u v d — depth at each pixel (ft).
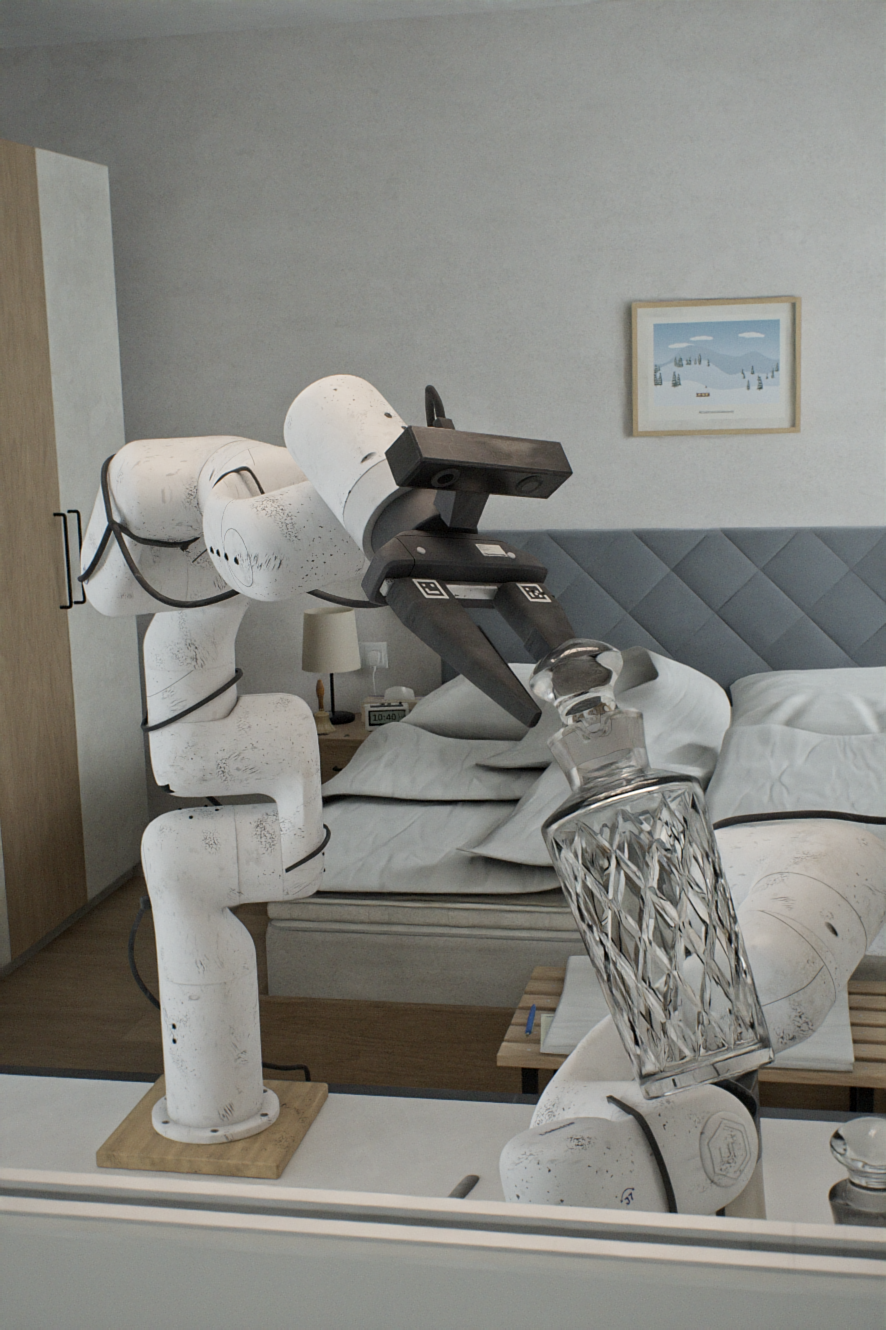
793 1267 1.049
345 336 17.135
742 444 16.506
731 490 16.608
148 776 18.469
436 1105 5.666
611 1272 1.050
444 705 14.321
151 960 15.246
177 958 5.276
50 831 15.365
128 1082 5.928
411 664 17.613
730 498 16.624
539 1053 9.128
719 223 16.179
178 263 17.361
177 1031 5.328
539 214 16.515
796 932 3.533
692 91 16.014
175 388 17.609
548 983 10.144
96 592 4.829
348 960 10.899
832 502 16.427
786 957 3.484
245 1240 1.103
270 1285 1.096
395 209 16.799
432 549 3.423
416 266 16.857
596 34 16.102
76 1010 14.109
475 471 3.369
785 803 11.358
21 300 14.719
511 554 3.546
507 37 16.278
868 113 15.725
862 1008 9.636
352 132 16.751
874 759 12.537
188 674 5.108
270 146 16.946
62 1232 1.122
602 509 16.906
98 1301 1.124
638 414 16.639
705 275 16.292
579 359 16.687
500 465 3.390
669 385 16.526
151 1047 13.288
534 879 10.915
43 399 15.161
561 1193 2.986
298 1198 1.156
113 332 16.700
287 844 5.241
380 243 16.891
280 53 16.758
